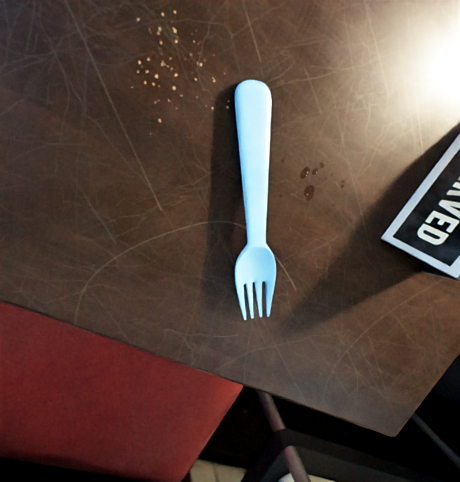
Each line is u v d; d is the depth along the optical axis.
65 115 0.178
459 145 0.235
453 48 0.218
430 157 0.239
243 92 0.190
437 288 0.281
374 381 0.299
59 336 0.507
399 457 1.216
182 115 0.192
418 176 0.242
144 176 0.197
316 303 0.256
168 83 0.185
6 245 0.192
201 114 0.194
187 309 0.232
